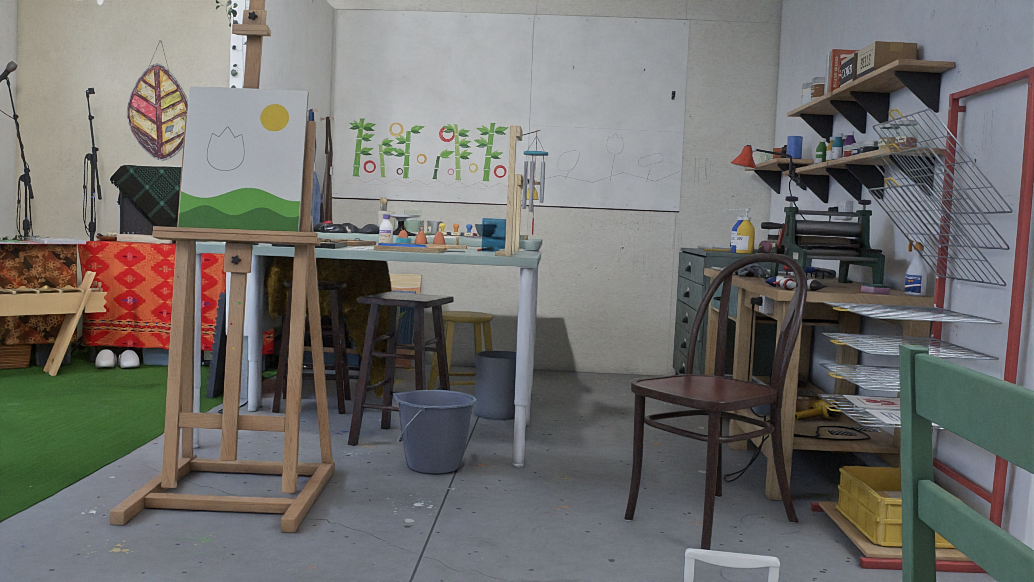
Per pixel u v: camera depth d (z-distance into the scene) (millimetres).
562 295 5546
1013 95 2503
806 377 4390
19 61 5581
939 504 964
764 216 5443
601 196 5474
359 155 5522
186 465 3056
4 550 2296
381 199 4433
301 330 2828
